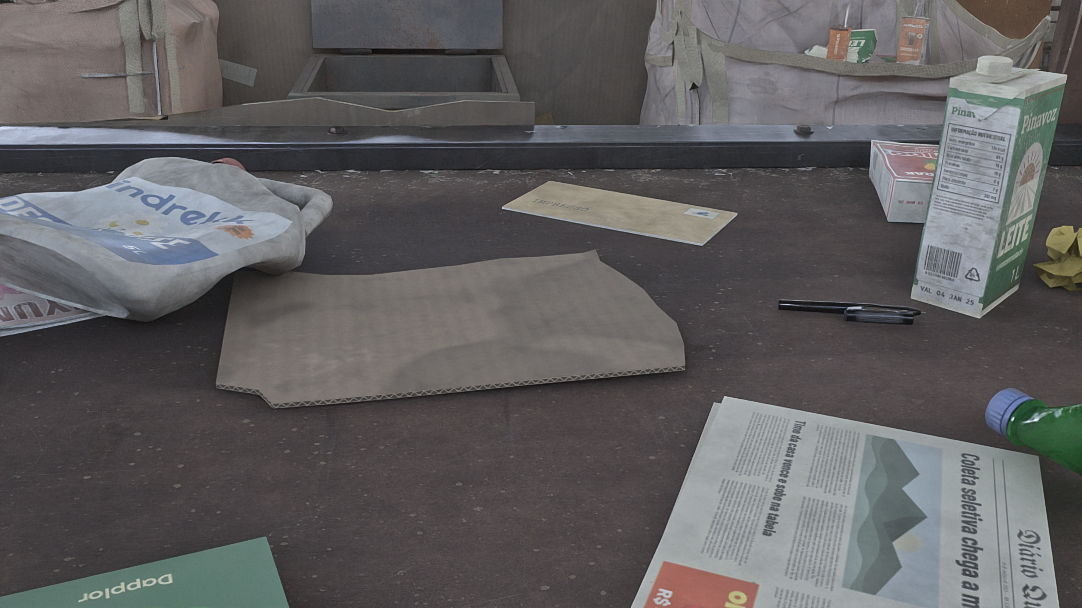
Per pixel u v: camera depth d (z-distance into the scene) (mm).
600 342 788
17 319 807
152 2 2030
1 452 645
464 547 566
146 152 1200
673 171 1263
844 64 2187
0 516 583
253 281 899
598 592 534
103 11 2047
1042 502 598
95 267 717
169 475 625
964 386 755
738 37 2668
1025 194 865
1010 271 898
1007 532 570
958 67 2211
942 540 562
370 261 961
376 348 778
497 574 545
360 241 1010
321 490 614
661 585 522
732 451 642
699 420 701
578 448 664
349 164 1229
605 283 901
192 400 711
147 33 2064
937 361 792
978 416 714
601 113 2806
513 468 640
